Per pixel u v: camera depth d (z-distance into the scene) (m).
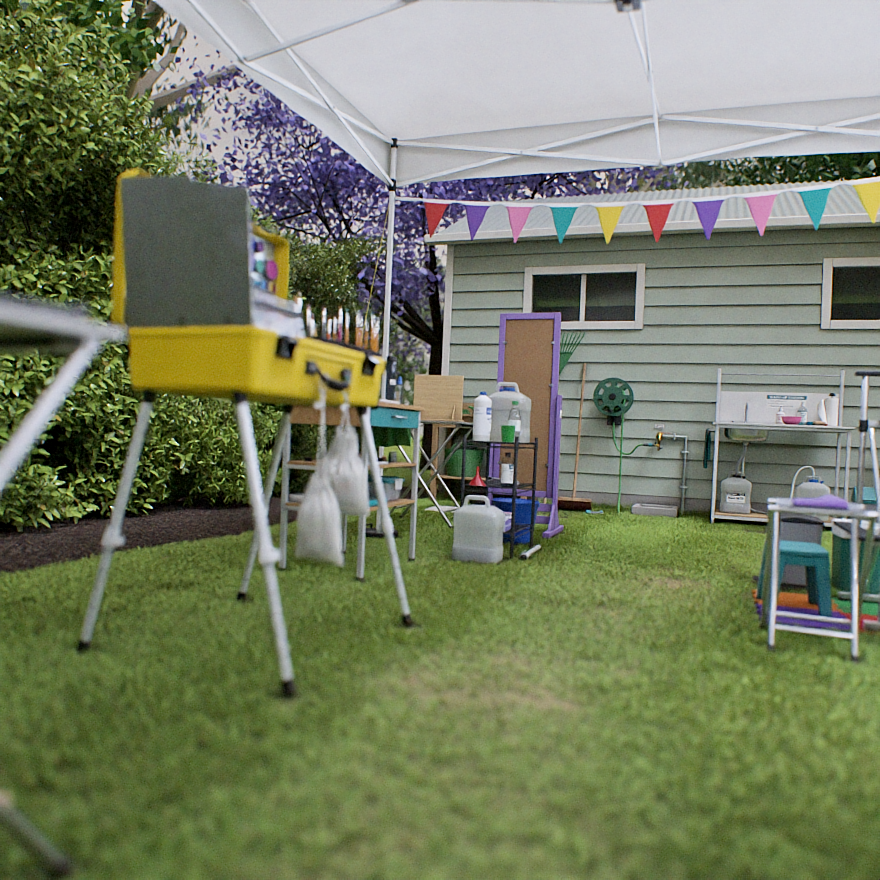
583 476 6.569
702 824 1.172
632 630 2.352
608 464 6.488
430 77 3.782
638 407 6.396
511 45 3.516
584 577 3.212
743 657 2.068
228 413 5.068
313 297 6.653
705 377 6.196
